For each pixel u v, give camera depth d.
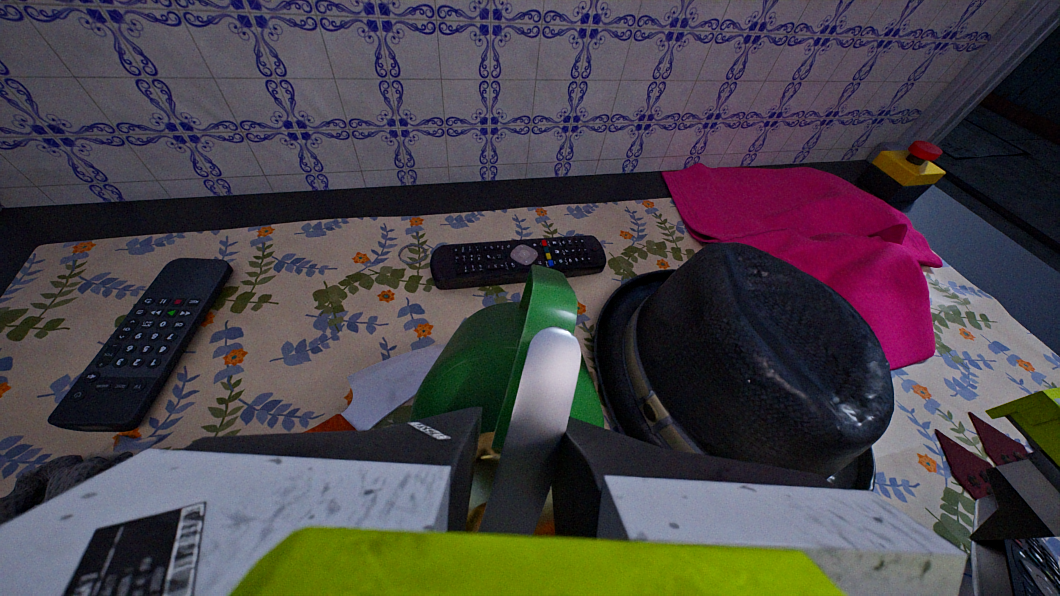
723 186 0.578
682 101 0.516
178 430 0.296
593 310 0.413
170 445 0.287
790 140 0.621
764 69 0.508
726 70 0.496
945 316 0.459
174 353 0.313
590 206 0.527
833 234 0.467
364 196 0.492
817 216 0.533
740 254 0.328
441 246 0.418
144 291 0.369
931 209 0.618
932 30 0.523
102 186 0.425
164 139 0.403
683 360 0.294
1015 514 0.225
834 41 0.500
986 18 0.529
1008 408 0.227
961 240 0.572
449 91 0.434
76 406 0.279
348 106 0.421
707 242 0.504
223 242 0.418
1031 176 2.782
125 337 0.315
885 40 0.518
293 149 0.443
